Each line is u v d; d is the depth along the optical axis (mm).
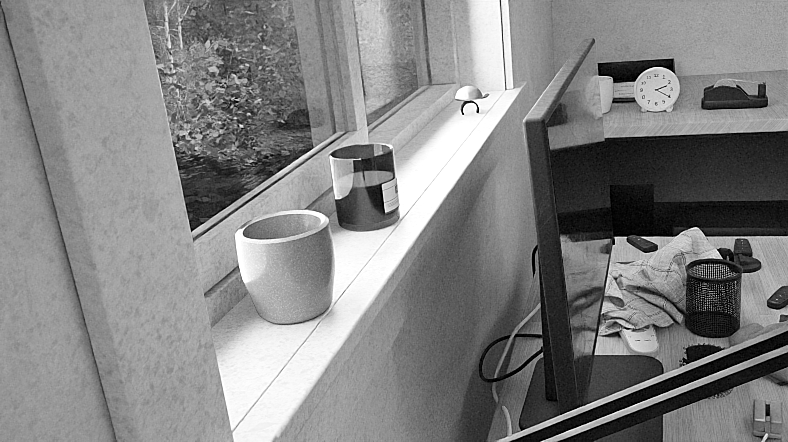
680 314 1227
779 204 2386
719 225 1979
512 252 1616
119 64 362
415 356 902
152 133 387
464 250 1164
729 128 1792
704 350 1074
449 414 1064
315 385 540
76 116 334
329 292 638
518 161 1707
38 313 334
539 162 687
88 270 348
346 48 960
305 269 608
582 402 785
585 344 835
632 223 2234
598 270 1001
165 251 397
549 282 723
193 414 421
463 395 1150
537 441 440
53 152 331
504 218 1520
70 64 331
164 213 396
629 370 1098
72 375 354
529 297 1384
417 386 910
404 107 1349
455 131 1236
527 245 1840
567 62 957
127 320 367
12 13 313
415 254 787
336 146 926
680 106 1983
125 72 366
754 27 2283
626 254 1521
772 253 1451
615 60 2423
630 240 1561
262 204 739
